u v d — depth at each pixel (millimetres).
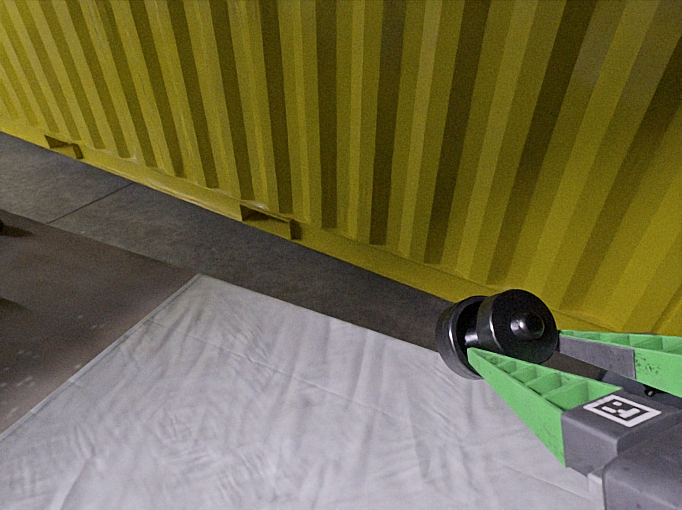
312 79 1659
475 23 1273
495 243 1578
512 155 1385
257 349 563
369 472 428
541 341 261
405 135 1598
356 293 2040
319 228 2060
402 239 1847
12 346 568
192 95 2111
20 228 817
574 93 1238
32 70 2878
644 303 1395
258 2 1624
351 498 407
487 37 1288
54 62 2691
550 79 1231
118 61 2295
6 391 510
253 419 476
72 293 658
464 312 321
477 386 516
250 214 2439
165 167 2562
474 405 494
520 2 1194
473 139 1464
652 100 1126
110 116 2616
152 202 2807
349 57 1567
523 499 409
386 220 1852
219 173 2342
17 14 2578
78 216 2639
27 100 3139
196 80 2067
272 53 1725
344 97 1662
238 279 2125
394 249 1907
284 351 560
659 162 1212
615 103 1170
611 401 172
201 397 500
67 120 2929
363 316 1905
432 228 1709
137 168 2803
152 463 435
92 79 2494
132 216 2648
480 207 1550
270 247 2371
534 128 1316
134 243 2392
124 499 407
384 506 402
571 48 1181
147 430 465
